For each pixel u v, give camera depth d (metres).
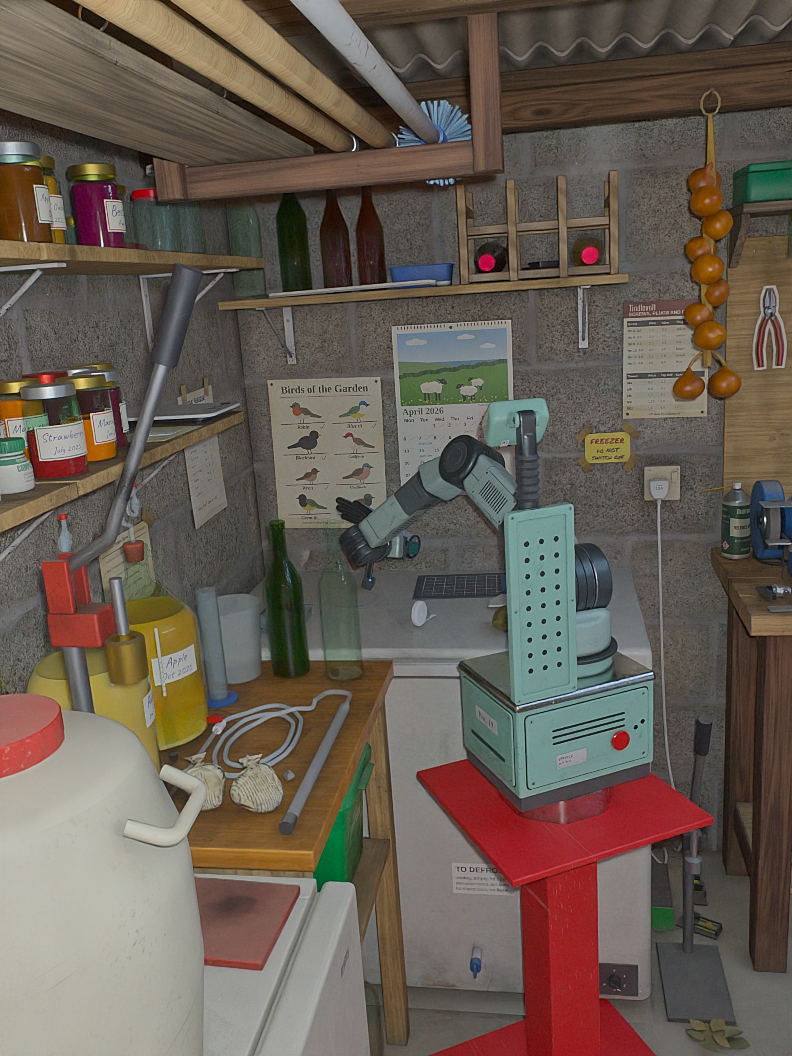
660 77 1.690
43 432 1.142
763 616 1.866
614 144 2.164
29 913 0.699
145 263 1.351
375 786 1.838
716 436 2.294
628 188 2.183
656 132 2.143
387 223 2.292
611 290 2.248
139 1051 0.765
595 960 1.666
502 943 2.042
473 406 2.369
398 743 1.958
